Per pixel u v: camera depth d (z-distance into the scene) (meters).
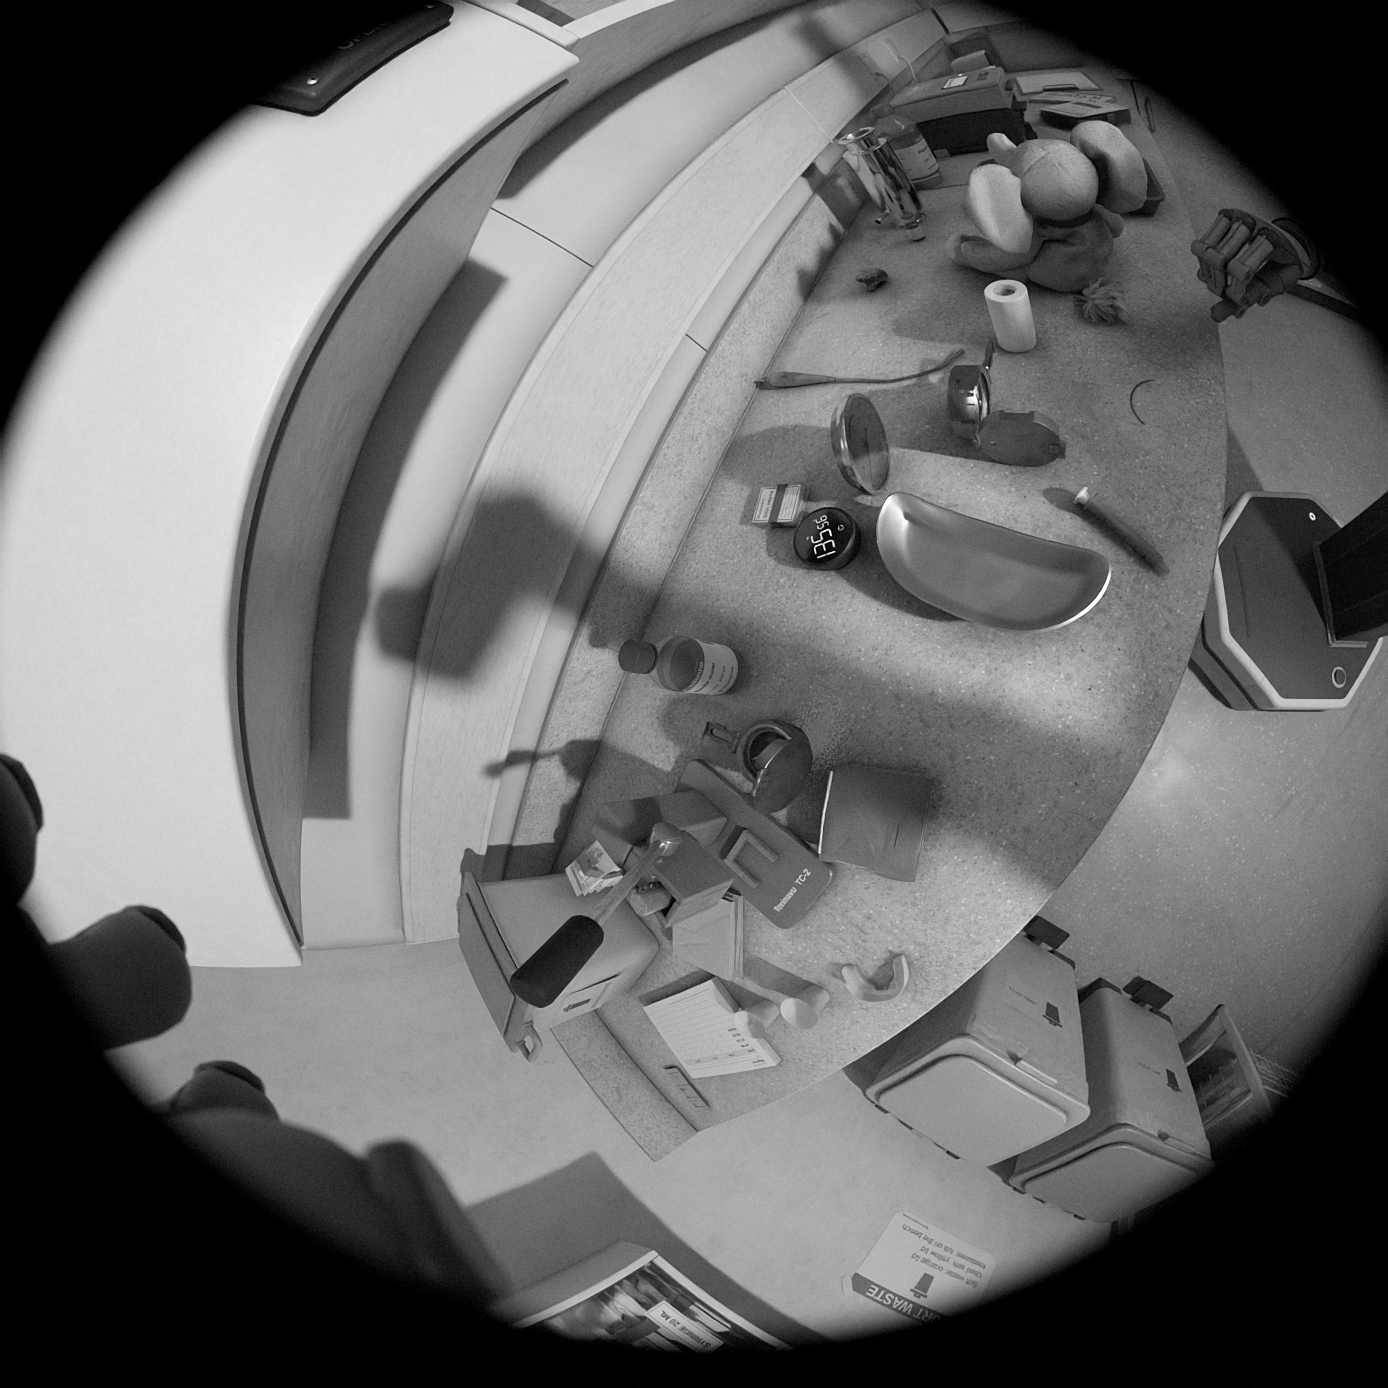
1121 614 0.211
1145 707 0.191
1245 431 0.399
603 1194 0.185
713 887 0.291
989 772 0.268
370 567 0.315
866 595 0.367
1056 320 0.230
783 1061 0.306
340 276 0.057
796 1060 0.297
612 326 0.325
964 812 0.274
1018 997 0.472
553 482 0.379
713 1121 0.329
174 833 0.069
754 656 0.445
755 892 0.372
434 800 0.431
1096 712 0.218
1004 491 0.284
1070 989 0.491
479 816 0.490
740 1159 0.293
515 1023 0.304
